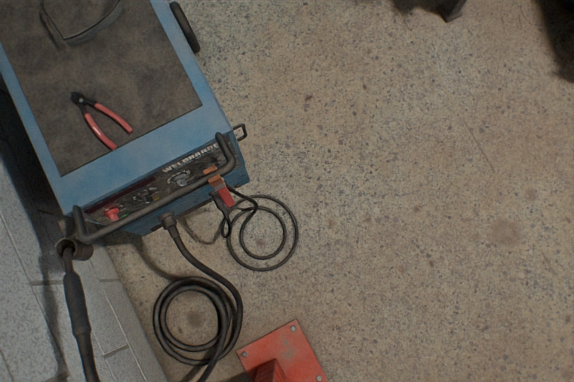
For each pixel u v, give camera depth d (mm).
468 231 1873
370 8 2010
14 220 1268
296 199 1896
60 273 1377
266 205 1894
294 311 1834
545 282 1842
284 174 1911
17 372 963
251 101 1955
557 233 1869
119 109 1120
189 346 1799
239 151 1319
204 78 1135
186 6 2018
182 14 1802
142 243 1876
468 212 1884
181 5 2019
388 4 2013
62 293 1326
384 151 1921
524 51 1979
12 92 1131
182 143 1110
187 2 2021
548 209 1883
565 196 1890
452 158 1915
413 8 2009
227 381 1798
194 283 1852
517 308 1829
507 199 1890
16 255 1190
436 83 1961
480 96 1952
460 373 1796
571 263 1852
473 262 1855
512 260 1855
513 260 1855
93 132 1112
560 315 1824
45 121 1117
